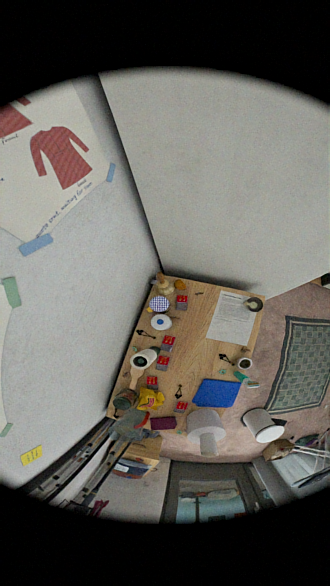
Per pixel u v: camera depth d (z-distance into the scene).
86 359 0.312
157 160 0.166
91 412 0.362
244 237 0.337
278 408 0.978
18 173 0.059
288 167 0.110
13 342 0.128
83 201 0.167
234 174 0.166
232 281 0.649
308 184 0.122
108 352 0.428
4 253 0.099
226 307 0.577
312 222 0.199
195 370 0.509
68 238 0.178
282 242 0.301
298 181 0.127
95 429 0.373
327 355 1.097
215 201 0.246
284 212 0.210
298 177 0.119
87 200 0.172
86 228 0.203
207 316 0.573
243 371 0.488
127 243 0.348
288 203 0.184
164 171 0.192
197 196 0.245
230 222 0.299
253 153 0.110
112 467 0.265
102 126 0.078
